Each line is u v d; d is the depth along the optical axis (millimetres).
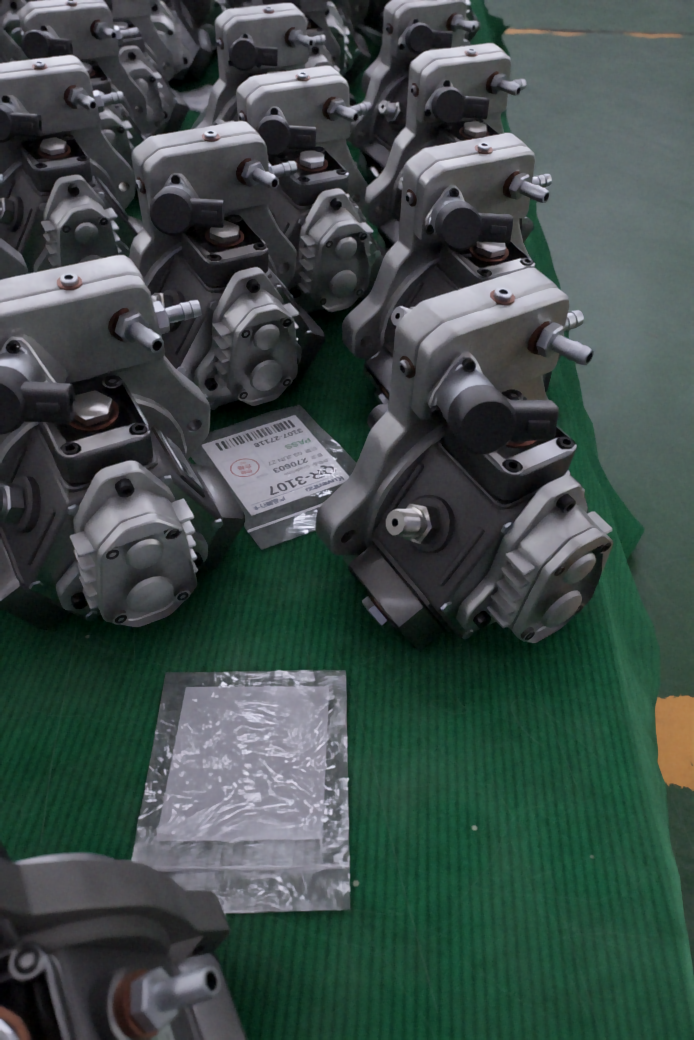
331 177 711
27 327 425
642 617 597
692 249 1282
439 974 374
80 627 518
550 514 432
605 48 2138
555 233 1320
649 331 1100
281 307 609
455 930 388
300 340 672
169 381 506
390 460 463
